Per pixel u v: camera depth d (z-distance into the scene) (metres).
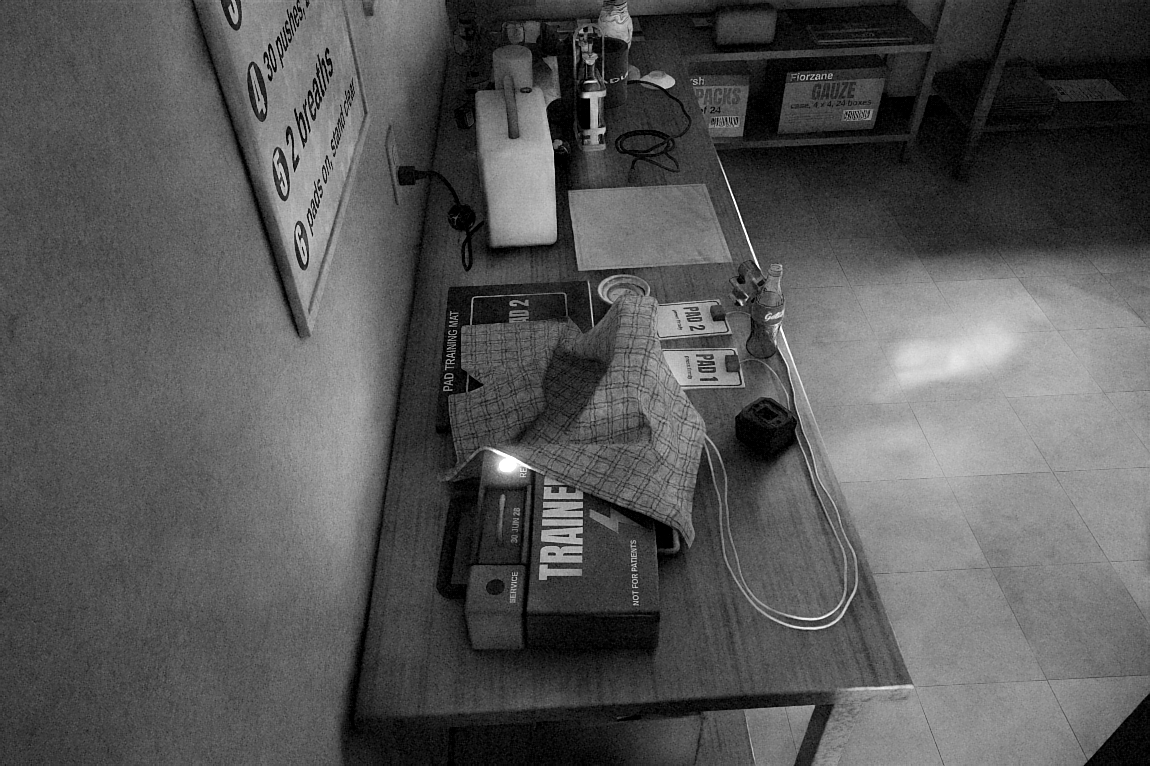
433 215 1.774
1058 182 3.575
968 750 1.836
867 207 3.460
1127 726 0.642
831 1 3.668
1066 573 2.160
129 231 0.519
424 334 1.485
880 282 3.082
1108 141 3.827
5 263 0.401
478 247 1.683
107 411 0.483
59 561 0.431
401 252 1.481
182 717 0.559
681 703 0.991
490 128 1.592
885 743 1.849
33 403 0.416
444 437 1.300
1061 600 2.103
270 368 0.763
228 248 0.678
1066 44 3.860
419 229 1.706
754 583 1.099
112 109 0.507
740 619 1.061
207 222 0.639
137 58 0.543
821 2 3.668
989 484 2.378
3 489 0.391
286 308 0.818
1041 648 2.009
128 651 0.494
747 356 1.428
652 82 2.214
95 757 0.456
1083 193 3.507
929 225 3.353
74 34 0.471
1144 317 2.908
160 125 0.569
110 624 0.476
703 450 1.272
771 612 1.067
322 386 0.931
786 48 3.360
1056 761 1.817
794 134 3.639
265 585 0.724
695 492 1.212
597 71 1.969
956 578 2.153
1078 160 3.708
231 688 0.641
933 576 2.158
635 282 1.562
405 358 1.467
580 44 1.893
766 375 1.392
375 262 1.252
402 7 1.638
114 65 0.513
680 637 1.044
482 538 1.060
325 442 0.932
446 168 1.921
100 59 0.497
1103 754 0.672
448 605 1.082
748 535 1.155
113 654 0.478
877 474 2.410
